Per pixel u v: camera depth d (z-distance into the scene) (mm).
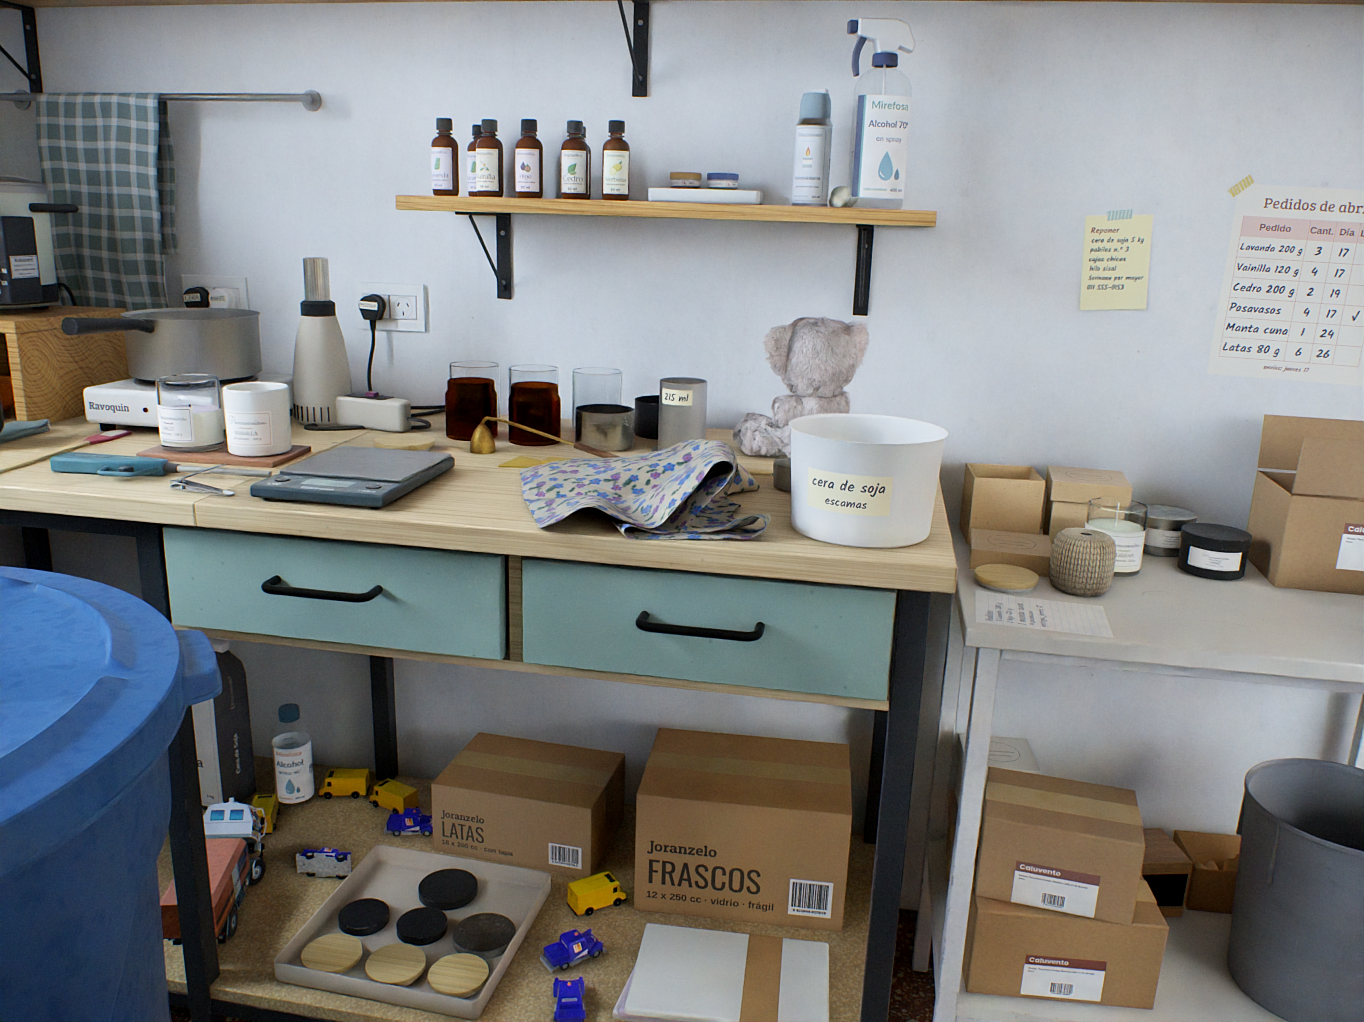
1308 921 1287
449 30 1586
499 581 1128
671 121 1562
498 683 1853
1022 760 1567
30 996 678
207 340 1466
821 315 1594
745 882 1515
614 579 1103
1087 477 1490
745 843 1499
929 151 1508
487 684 1857
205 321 1459
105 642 882
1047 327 1539
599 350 1669
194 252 1752
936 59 1476
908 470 1039
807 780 1553
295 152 1677
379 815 1774
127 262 1711
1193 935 1499
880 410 1613
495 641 1147
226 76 1666
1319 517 1331
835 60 1500
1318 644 1175
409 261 1689
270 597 1184
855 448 1030
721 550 1052
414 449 1396
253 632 1200
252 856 1648
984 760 1259
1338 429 1443
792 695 1114
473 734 1888
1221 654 1147
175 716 817
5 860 627
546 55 1570
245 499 1166
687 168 1575
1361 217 1428
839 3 1480
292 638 1208
